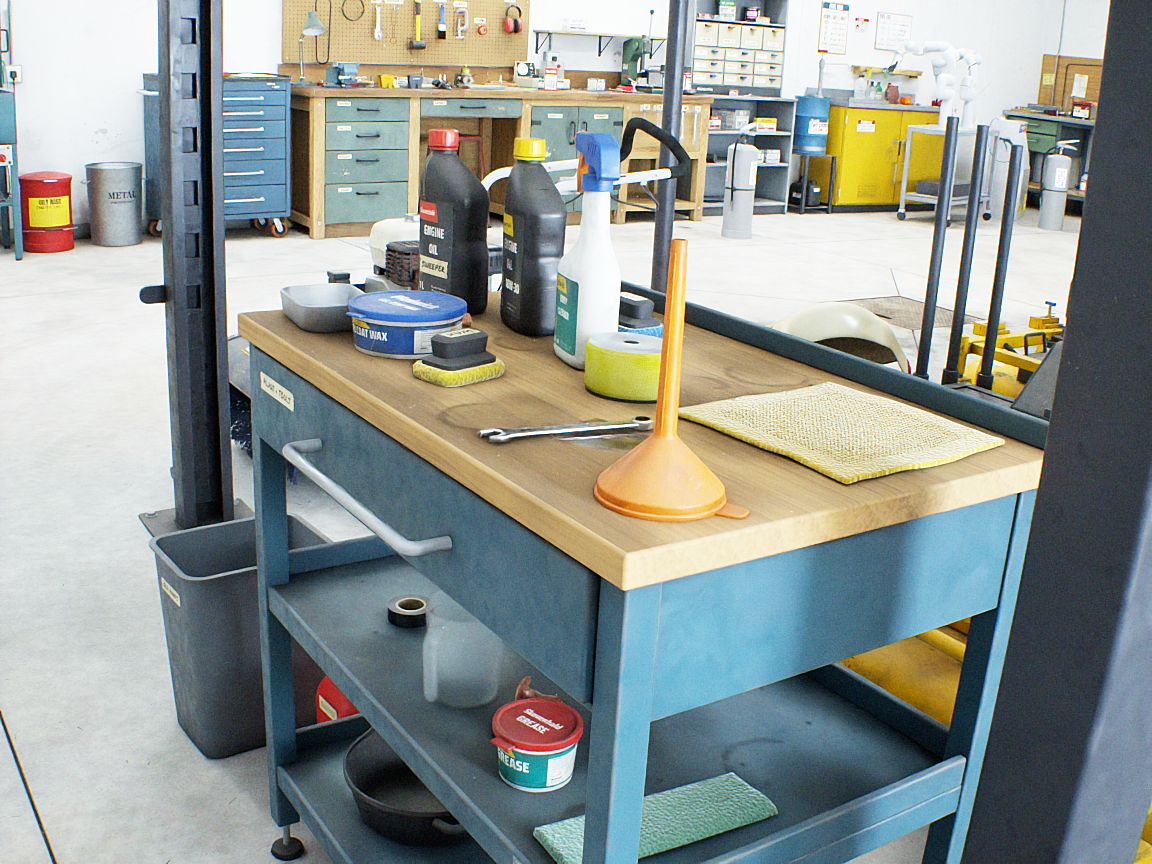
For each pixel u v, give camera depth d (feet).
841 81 32.901
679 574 3.079
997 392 13.853
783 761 4.380
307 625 5.203
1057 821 2.977
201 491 10.012
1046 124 35.697
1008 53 36.335
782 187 31.149
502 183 27.129
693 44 28.798
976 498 3.691
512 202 5.002
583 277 4.454
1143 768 3.076
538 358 4.718
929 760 4.413
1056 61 36.742
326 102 23.183
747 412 4.110
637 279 21.476
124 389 13.695
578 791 4.148
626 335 4.338
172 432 9.739
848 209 32.524
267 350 4.951
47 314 17.062
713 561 3.132
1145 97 2.516
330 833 5.372
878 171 32.402
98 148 22.959
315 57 24.631
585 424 3.858
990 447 3.908
